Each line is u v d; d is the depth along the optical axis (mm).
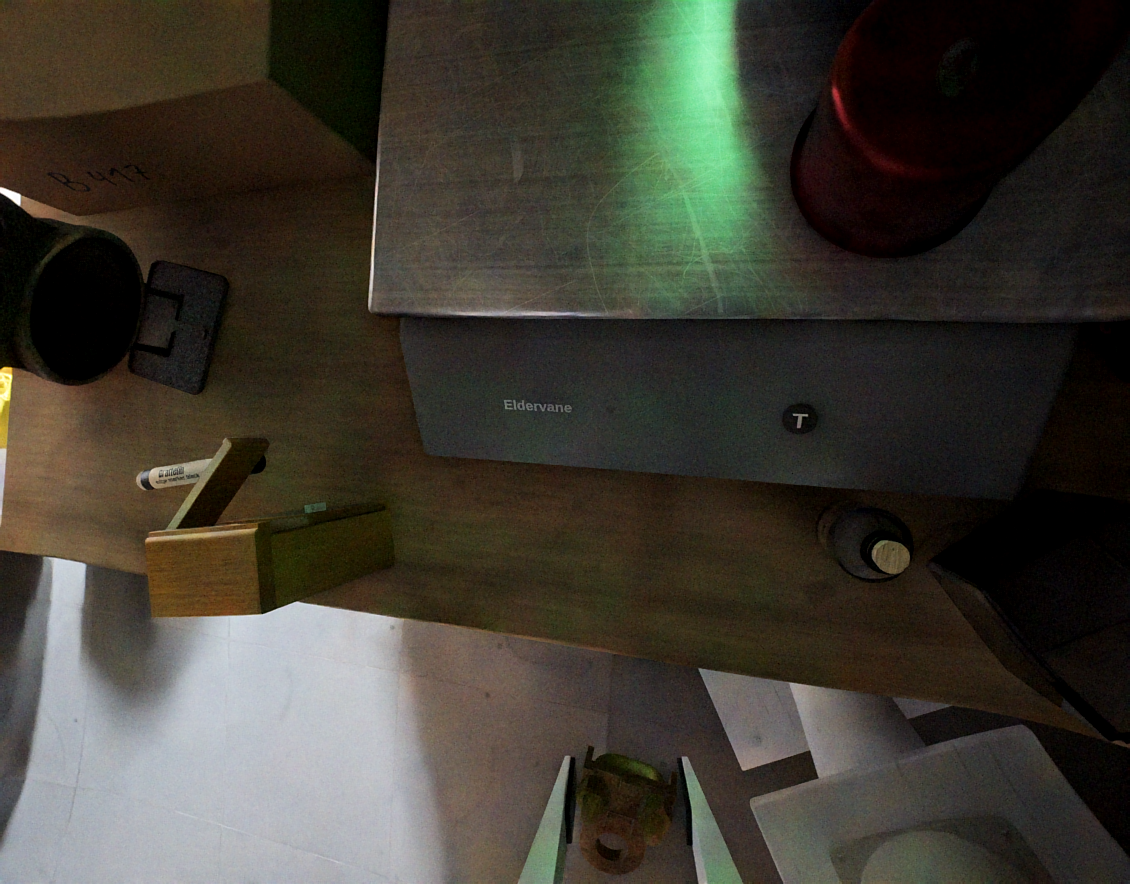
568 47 330
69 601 1744
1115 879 439
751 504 397
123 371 552
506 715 1360
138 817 1652
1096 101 264
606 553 423
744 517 398
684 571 408
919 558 369
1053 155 267
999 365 291
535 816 1336
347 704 1474
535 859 181
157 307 540
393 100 360
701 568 405
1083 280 262
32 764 1760
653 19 318
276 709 1532
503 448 399
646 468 376
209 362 521
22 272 366
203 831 1591
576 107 328
